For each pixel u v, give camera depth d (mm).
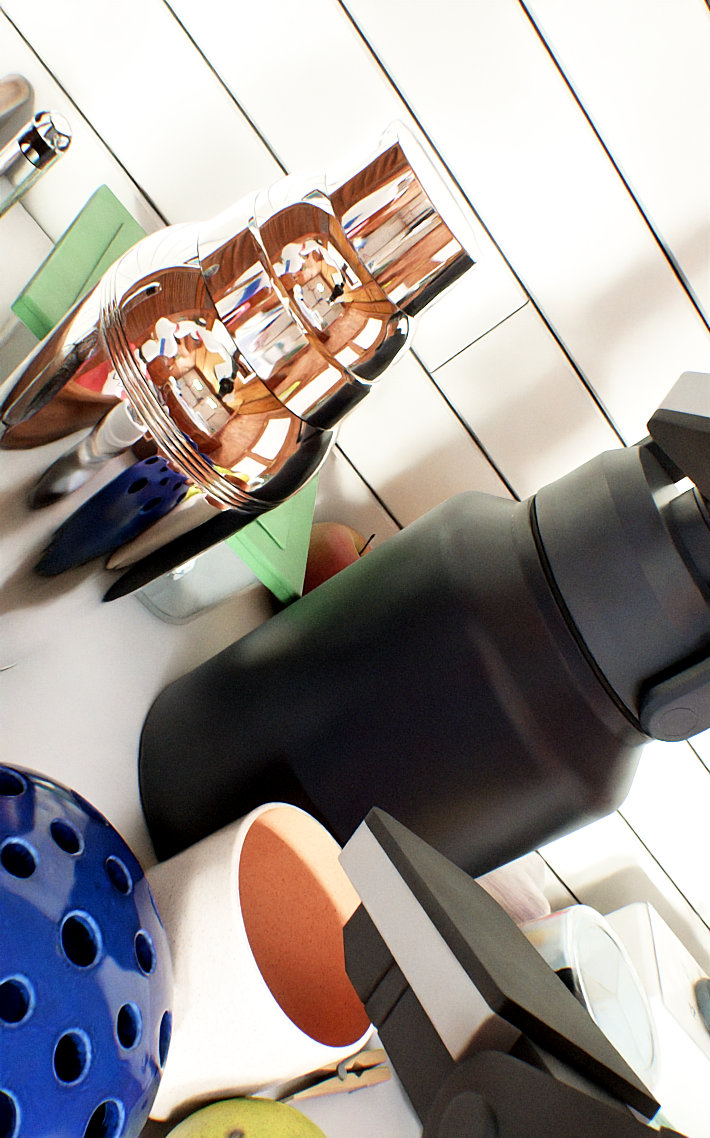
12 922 265
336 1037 364
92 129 558
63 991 267
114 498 325
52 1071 258
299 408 316
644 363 587
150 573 356
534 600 369
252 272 301
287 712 400
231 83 536
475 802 375
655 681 358
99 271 452
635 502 361
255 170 556
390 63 523
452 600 369
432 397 610
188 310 304
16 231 556
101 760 426
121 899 299
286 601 472
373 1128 461
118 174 565
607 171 538
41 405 327
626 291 568
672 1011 669
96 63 538
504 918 122
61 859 287
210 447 311
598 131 531
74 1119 261
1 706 395
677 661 356
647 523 356
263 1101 340
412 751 374
